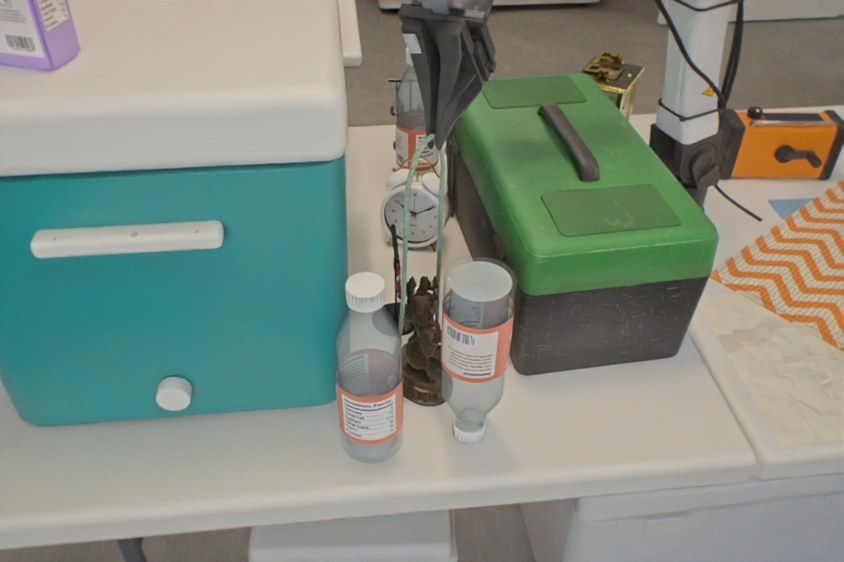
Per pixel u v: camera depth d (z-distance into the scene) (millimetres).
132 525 729
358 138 1280
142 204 621
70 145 578
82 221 626
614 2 3925
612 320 822
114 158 589
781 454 783
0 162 581
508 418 814
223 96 575
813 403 834
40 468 758
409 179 721
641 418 816
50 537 727
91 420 781
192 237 623
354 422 728
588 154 851
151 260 659
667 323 841
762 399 838
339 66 627
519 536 1541
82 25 674
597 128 938
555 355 843
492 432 799
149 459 768
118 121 571
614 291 792
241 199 629
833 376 866
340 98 587
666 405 830
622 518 1166
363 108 2982
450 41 675
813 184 1183
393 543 1224
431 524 1251
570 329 819
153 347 725
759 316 944
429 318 773
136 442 784
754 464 783
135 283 673
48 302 676
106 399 763
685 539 1224
